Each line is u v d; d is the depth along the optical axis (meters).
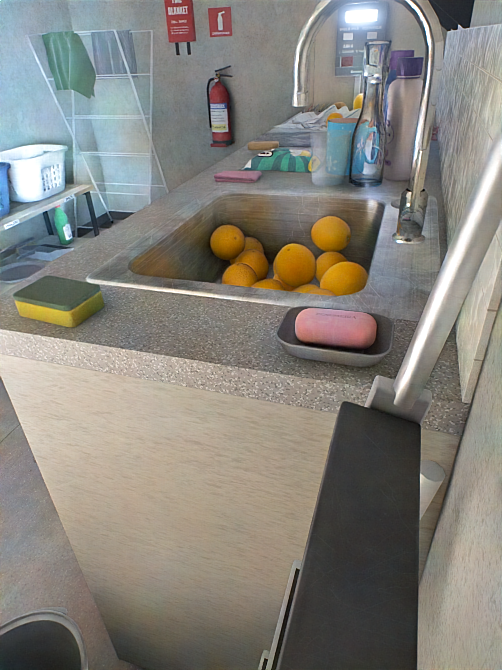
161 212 0.961
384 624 0.234
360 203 0.996
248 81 2.983
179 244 0.892
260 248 1.053
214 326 0.565
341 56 2.022
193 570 0.751
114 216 3.832
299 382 0.477
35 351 0.581
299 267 0.833
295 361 0.497
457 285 0.293
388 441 0.339
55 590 1.218
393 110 1.032
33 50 2.772
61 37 2.653
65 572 1.259
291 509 0.591
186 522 0.682
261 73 2.936
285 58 2.851
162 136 3.351
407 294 0.611
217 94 2.925
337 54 2.021
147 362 0.530
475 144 0.583
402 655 0.224
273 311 0.591
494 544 0.302
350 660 0.219
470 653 0.323
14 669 0.941
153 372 0.536
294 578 0.488
